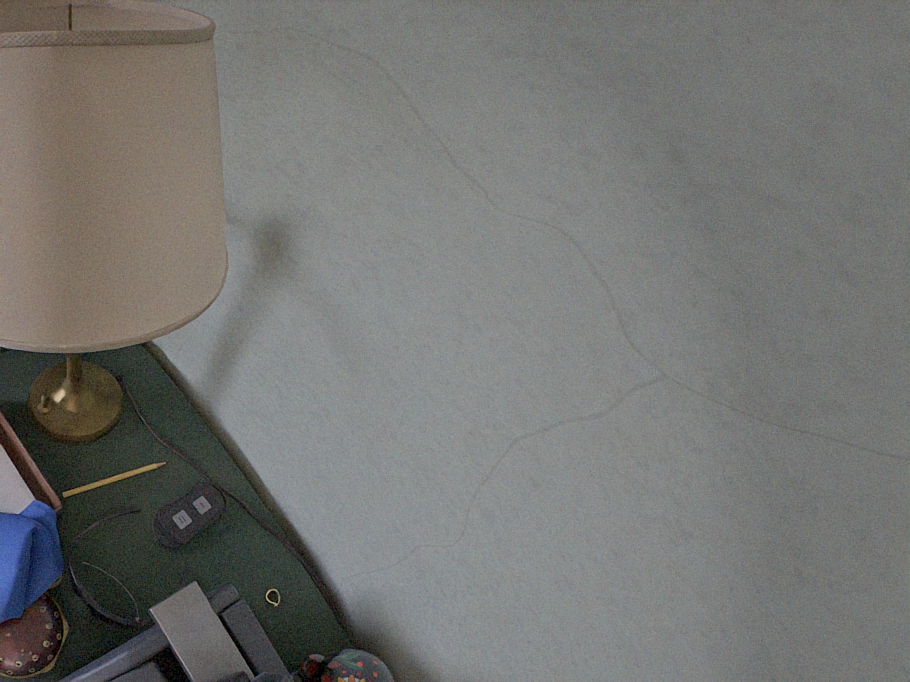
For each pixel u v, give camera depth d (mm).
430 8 101
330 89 185
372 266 255
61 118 152
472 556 289
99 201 192
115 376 602
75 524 540
